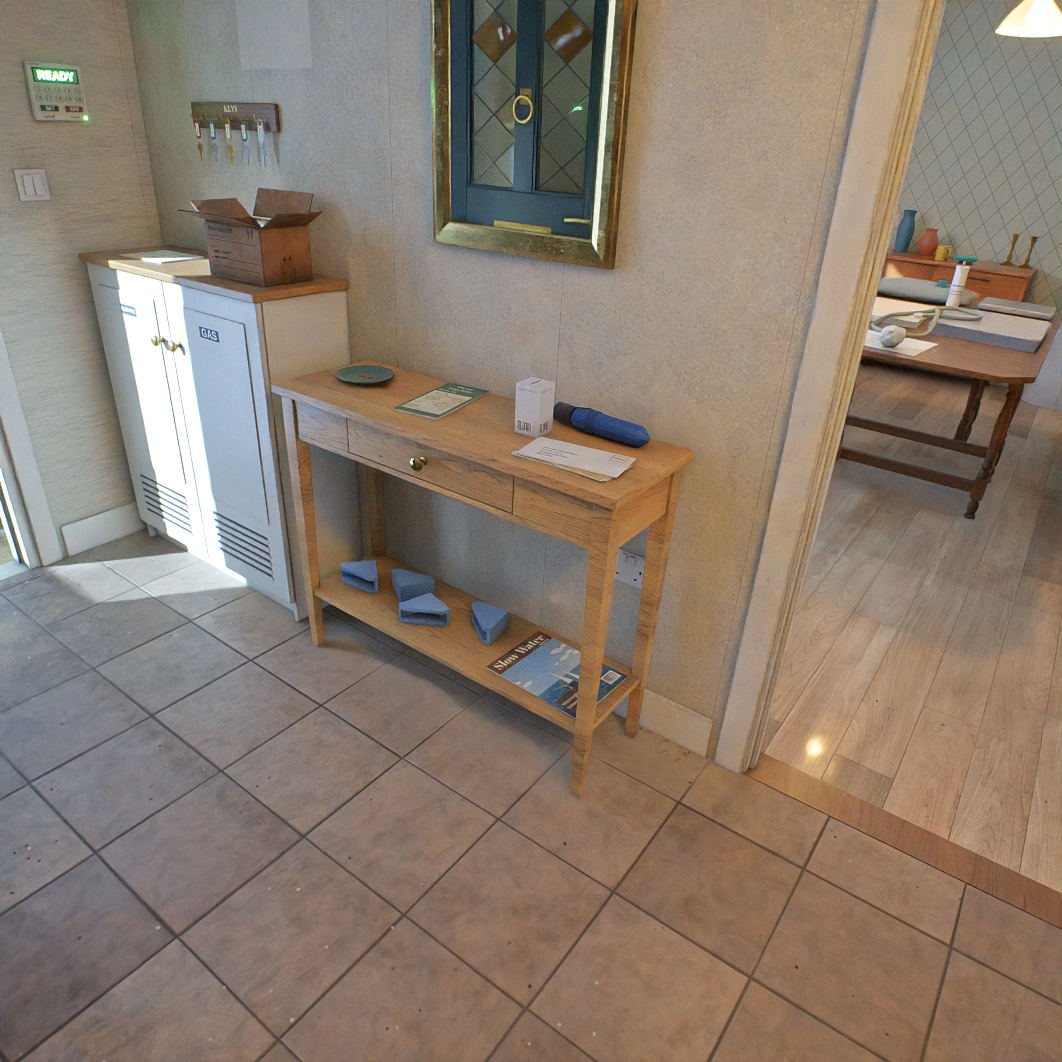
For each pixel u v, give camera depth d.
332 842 1.630
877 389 5.020
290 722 1.952
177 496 2.477
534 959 1.421
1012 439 4.266
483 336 1.866
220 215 1.819
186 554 2.665
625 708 2.015
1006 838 1.728
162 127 2.321
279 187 2.106
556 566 1.999
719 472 1.619
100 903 1.469
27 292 2.256
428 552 2.290
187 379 2.180
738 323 1.478
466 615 2.074
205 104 2.144
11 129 2.089
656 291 1.555
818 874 1.622
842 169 1.262
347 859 1.594
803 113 1.278
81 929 1.418
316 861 1.587
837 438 1.472
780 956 1.449
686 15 1.330
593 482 1.436
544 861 1.618
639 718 1.955
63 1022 1.266
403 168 1.826
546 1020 1.322
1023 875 1.637
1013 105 4.680
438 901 1.519
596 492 1.396
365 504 2.390
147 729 1.900
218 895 1.501
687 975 1.408
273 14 1.892
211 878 1.534
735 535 1.651
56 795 1.696
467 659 1.902
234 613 2.367
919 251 5.114
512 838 1.667
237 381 2.032
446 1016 1.319
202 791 1.733
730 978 1.406
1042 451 4.115
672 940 1.470
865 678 2.240
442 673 2.163
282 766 1.816
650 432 1.684
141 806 1.685
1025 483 3.684
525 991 1.365
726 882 1.593
